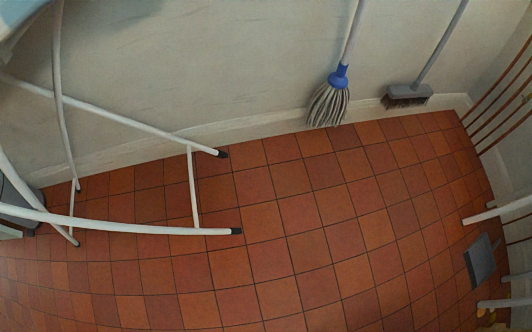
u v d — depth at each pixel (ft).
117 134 2.473
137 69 1.735
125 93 1.941
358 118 3.288
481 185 2.844
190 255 2.594
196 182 3.004
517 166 2.104
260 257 2.586
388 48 2.047
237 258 2.584
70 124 2.016
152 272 2.482
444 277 2.274
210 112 2.581
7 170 0.575
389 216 2.743
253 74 2.174
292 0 1.458
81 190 2.949
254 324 2.229
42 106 1.599
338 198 2.878
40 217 0.998
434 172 2.994
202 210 2.841
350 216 2.770
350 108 3.005
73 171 2.330
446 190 2.852
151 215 2.806
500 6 1.095
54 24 0.776
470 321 1.827
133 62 1.651
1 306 1.678
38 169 2.521
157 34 1.484
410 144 3.215
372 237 2.635
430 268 2.372
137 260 2.539
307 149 3.190
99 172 3.062
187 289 2.408
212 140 3.041
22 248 2.410
